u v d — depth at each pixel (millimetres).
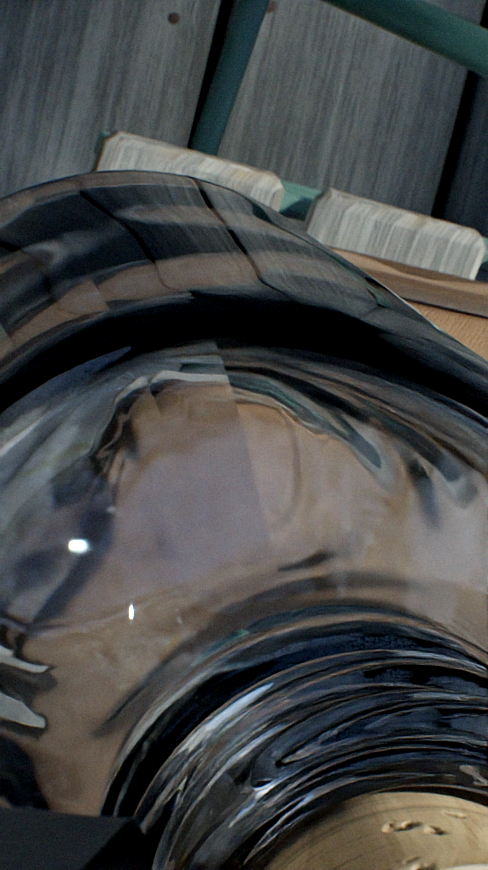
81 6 1158
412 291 721
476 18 1217
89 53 1169
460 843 77
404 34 978
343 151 1228
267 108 1206
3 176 1183
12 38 1155
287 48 1196
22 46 1158
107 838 52
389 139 1232
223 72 1055
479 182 1256
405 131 1233
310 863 79
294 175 1226
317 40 1199
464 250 758
